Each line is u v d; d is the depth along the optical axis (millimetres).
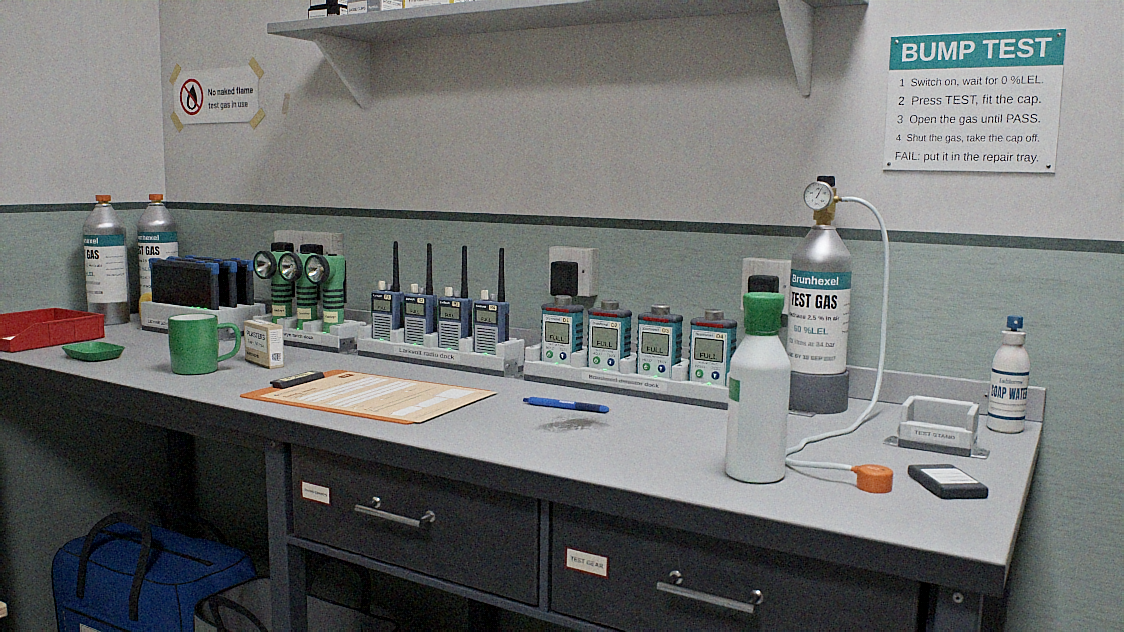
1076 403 1314
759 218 1524
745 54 1502
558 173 1708
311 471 1320
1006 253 1339
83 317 1832
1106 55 1242
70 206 2079
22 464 2034
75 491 2151
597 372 1481
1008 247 1336
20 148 1967
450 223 1849
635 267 1651
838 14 1419
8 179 1951
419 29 1719
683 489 1019
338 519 1304
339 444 1240
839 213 1456
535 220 1746
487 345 1607
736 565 999
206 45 2152
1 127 1927
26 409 2031
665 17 1551
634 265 1651
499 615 1907
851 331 1469
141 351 1749
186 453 2322
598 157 1662
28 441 2041
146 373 1558
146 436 2307
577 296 1719
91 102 2098
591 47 1642
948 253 1380
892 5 1377
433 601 1996
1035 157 1301
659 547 1045
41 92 1995
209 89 2162
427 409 1337
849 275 1351
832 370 1357
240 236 2169
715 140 1546
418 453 1170
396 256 1711
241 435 1397
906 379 1418
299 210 2059
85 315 1899
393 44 1868
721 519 966
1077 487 1326
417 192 1882
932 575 862
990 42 1312
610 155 1649
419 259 1900
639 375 1449
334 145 1982
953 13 1335
